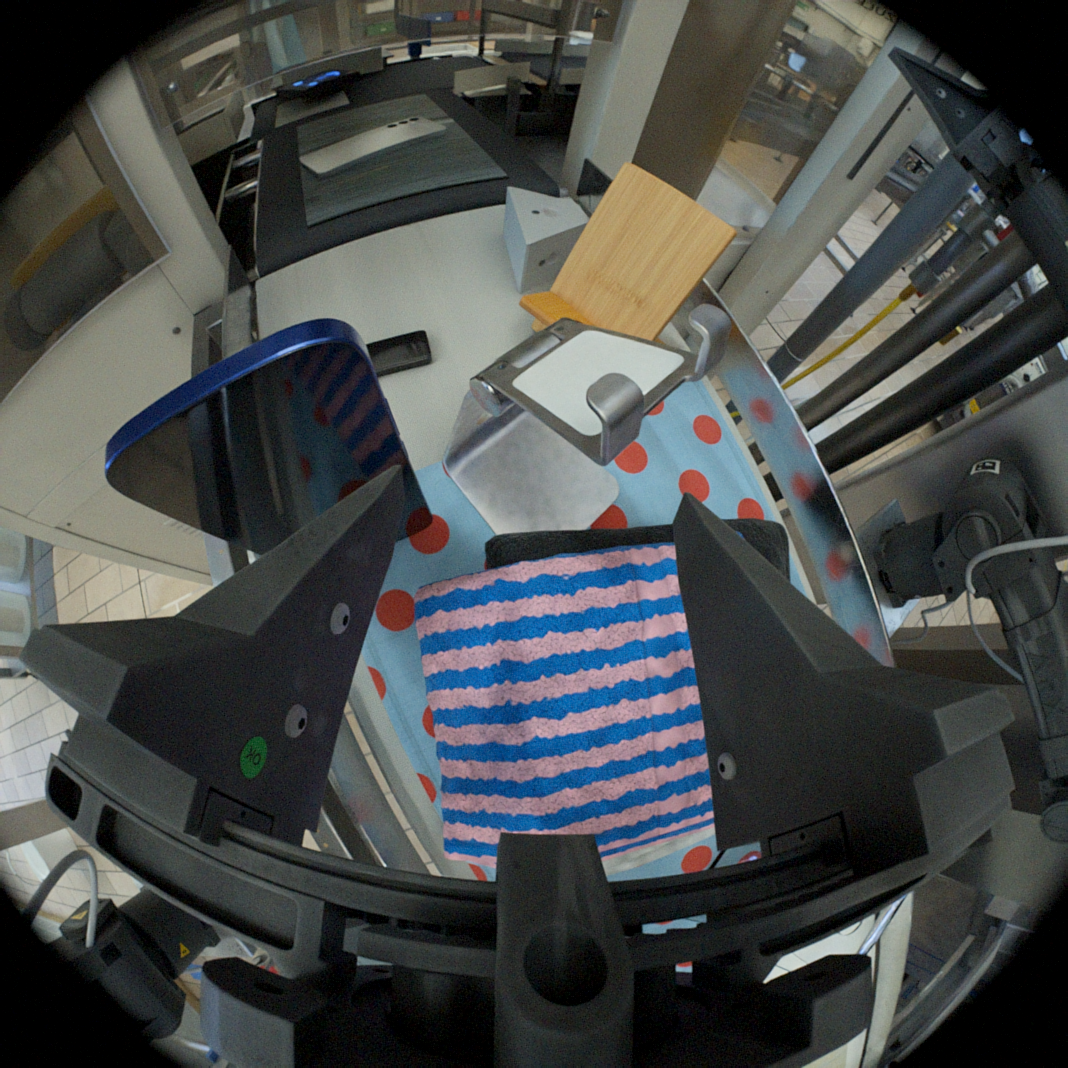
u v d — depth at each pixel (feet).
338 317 0.832
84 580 3.003
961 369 0.721
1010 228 0.466
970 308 0.544
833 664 0.169
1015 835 0.370
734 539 0.263
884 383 5.166
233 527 0.389
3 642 1.741
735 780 0.221
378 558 0.281
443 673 0.631
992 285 0.435
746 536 0.745
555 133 3.106
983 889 0.411
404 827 3.089
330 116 1.092
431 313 0.859
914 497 0.911
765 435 0.830
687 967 0.591
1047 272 0.168
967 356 0.683
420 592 0.686
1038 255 0.167
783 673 0.191
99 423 0.887
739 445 0.885
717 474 0.858
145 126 0.242
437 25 7.805
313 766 0.211
